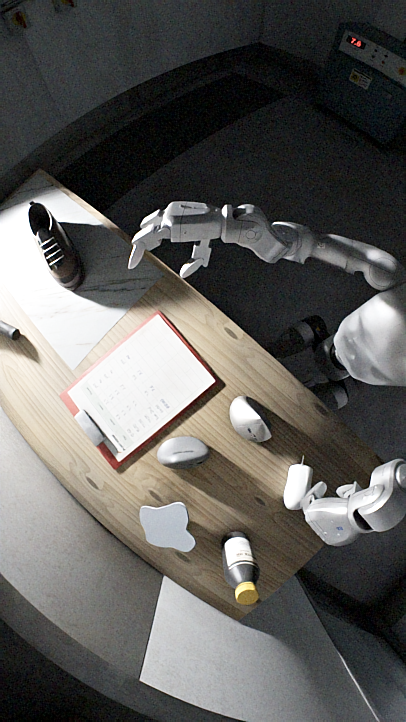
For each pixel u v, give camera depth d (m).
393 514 0.229
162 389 0.595
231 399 0.596
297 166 1.783
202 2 1.196
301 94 2.034
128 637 0.282
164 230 0.341
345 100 1.665
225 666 0.310
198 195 1.712
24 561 0.292
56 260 0.580
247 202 1.701
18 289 0.648
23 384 0.600
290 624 0.584
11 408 0.588
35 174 0.735
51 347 0.618
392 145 1.911
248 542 0.491
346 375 0.719
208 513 0.547
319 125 1.915
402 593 1.087
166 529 0.486
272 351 1.155
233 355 0.614
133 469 0.566
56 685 0.072
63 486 0.559
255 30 1.789
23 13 0.572
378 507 0.239
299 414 0.589
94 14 0.891
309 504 0.358
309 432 0.580
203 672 0.274
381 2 0.806
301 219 1.679
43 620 0.104
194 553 0.526
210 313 0.633
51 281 0.651
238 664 0.328
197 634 0.375
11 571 0.256
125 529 0.537
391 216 1.712
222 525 0.541
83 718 0.063
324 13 1.244
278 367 0.609
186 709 0.085
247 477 0.563
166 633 0.337
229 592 0.503
